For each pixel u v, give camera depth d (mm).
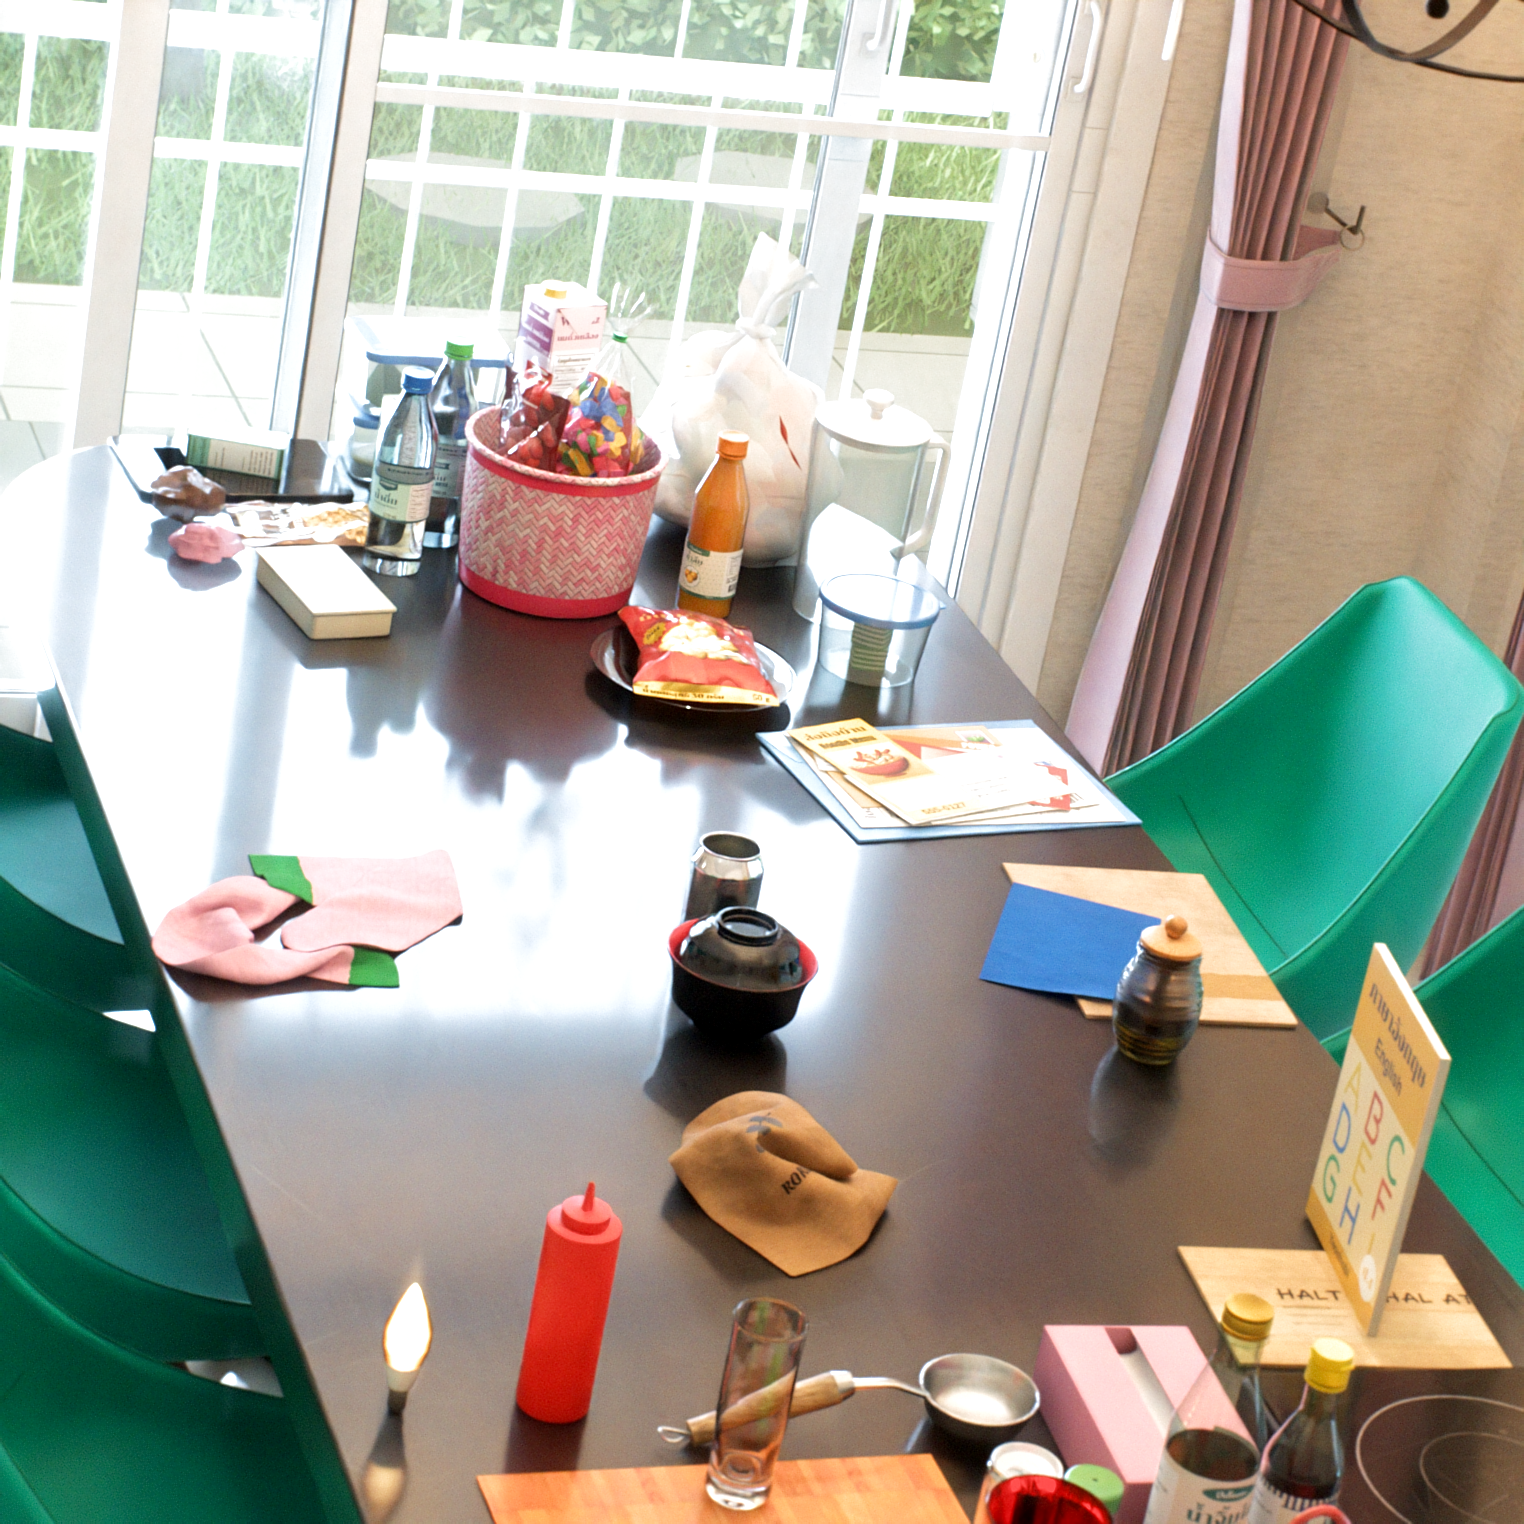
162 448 4626
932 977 3796
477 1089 3463
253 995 3543
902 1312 3261
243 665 4155
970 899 3958
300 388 5332
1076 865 4070
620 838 3946
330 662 4199
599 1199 3012
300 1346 3073
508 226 5333
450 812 3933
